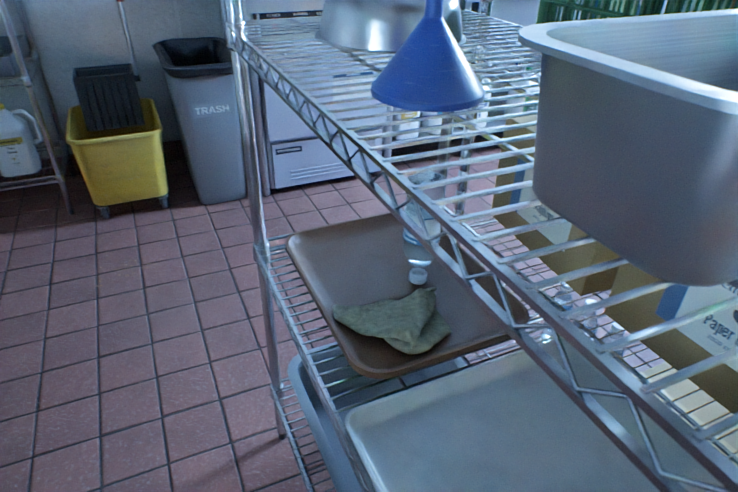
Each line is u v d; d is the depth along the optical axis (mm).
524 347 268
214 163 2352
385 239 1056
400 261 992
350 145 2585
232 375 1576
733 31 369
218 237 2228
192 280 1970
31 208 2403
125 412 1454
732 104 193
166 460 1334
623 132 254
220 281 1968
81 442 1373
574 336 232
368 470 608
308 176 2571
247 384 1548
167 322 1770
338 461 1110
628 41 334
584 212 295
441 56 480
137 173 2240
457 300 896
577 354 806
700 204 231
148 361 1618
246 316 1805
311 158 2532
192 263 2061
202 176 2365
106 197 2243
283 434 1377
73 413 1448
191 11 2543
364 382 1295
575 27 312
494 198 1244
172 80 2105
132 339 1696
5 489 1259
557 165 304
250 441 1384
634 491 618
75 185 2605
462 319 855
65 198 2314
